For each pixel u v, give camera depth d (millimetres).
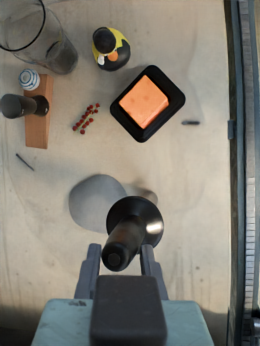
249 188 436
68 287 491
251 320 445
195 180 429
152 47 425
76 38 449
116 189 442
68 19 449
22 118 481
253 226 437
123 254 185
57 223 485
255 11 1141
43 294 503
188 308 128
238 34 425
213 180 424
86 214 442
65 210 479
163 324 94
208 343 107
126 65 436
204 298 442
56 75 462
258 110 429
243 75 427
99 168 460
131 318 95
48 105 445
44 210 487
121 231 209
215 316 440
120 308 100
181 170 432
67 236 483
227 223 425
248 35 416
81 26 446
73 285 488
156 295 109
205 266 437
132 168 448
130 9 427
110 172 456
